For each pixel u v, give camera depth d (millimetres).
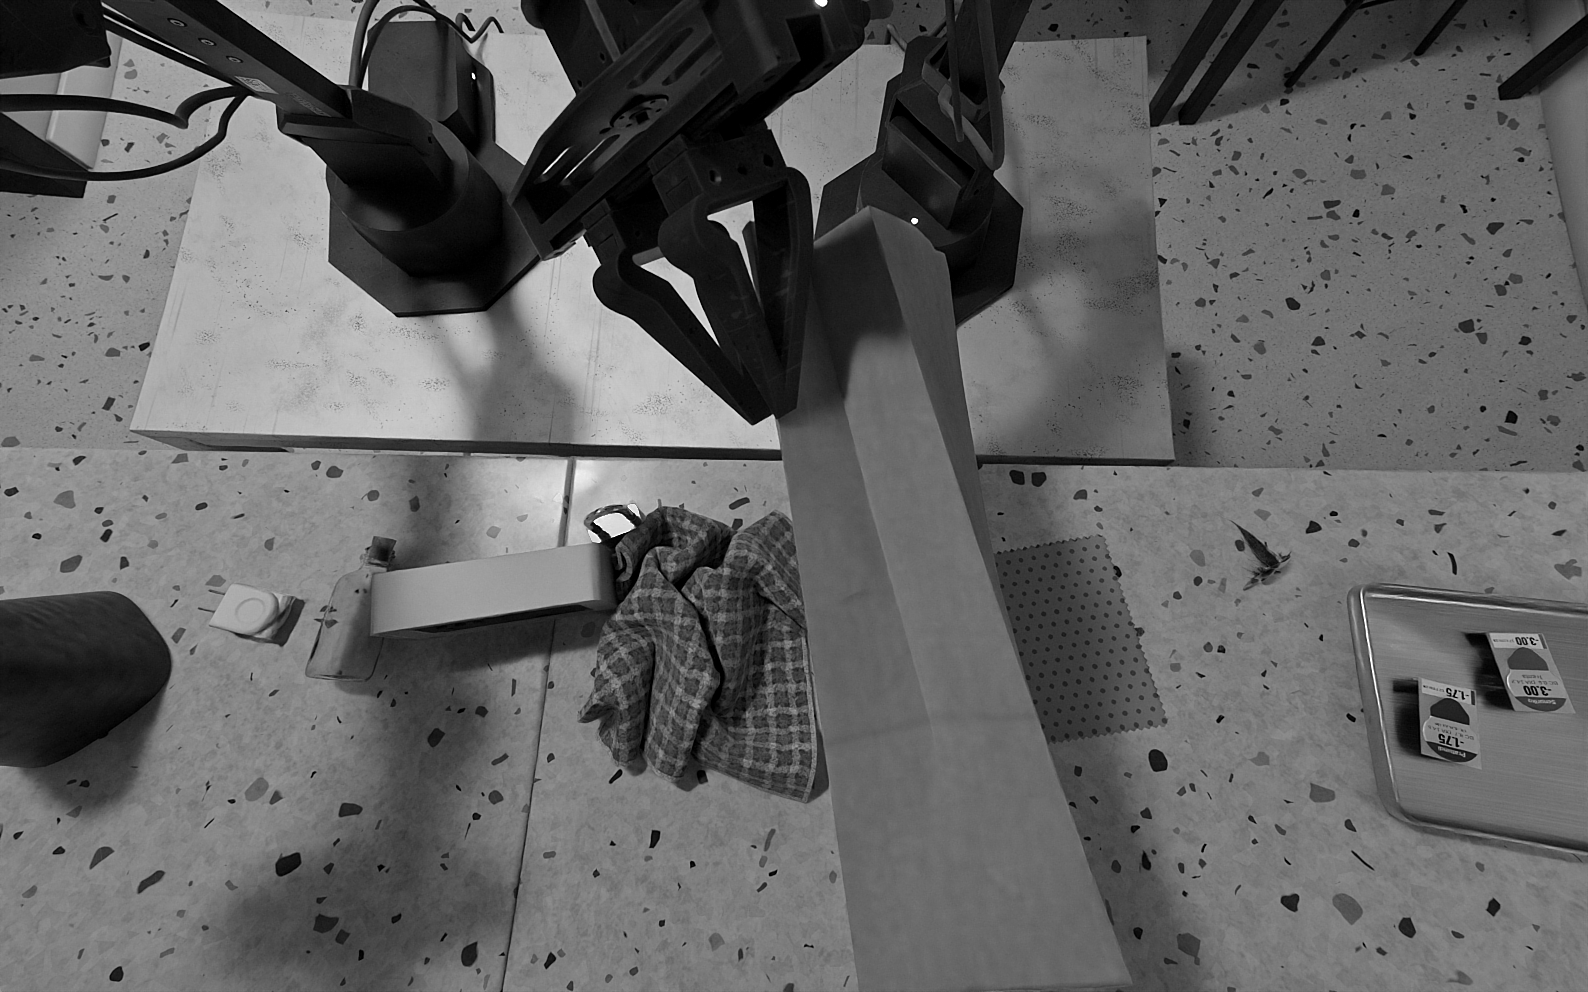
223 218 829
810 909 535
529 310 796
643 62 224
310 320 797
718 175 239
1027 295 786
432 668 585
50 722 542
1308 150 1697
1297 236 1645
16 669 512
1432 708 551
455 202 736
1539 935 529
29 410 1605
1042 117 842
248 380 780
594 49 248
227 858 556
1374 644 571
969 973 264
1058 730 561
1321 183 1676
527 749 567
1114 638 578
